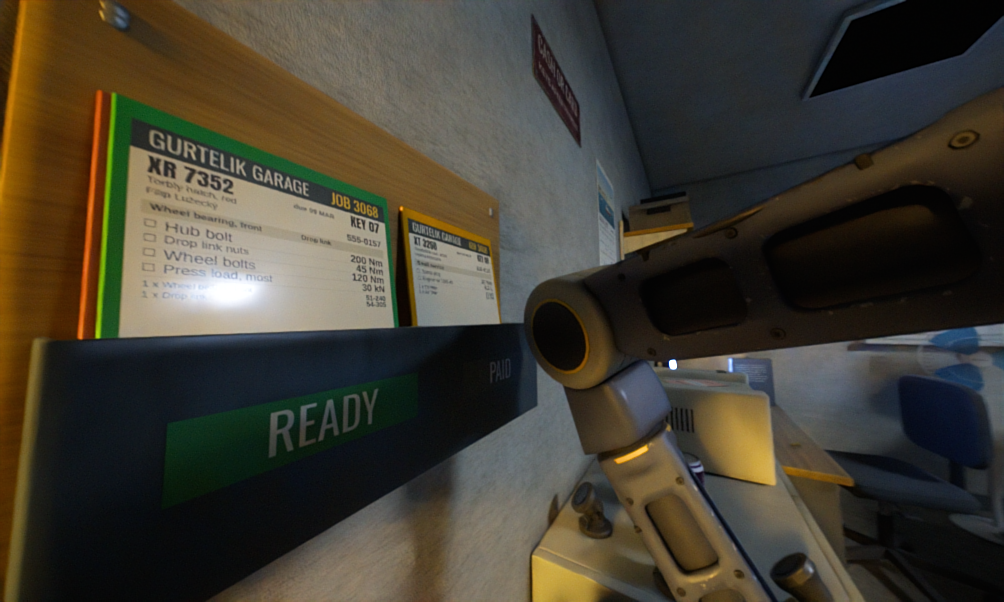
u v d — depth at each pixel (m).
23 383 0.130
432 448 0.239
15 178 0.131
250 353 0.144
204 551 0.127
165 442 0.119
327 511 0.169
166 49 0.172
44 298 0.135
